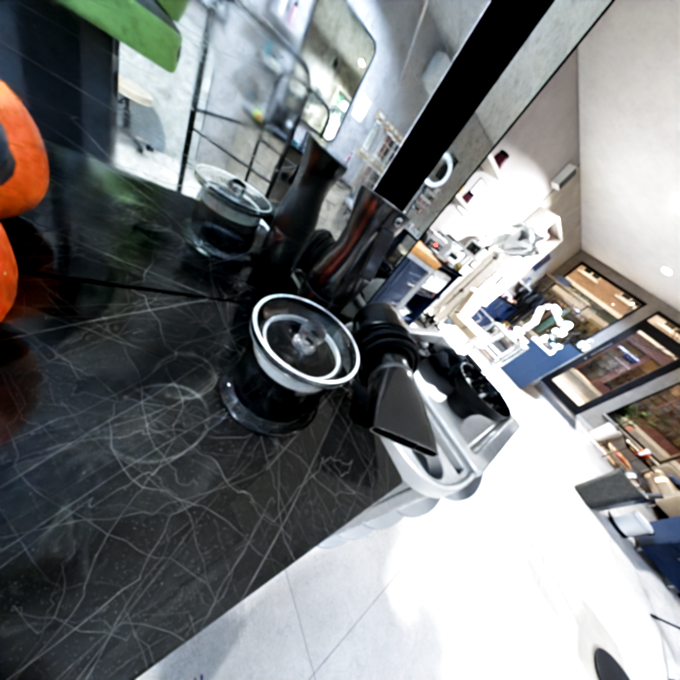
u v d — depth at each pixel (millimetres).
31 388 151
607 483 2564
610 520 2717
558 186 2979
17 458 130
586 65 1909
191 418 191
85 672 103
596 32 1668
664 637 1852
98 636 110
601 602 1709
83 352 179
